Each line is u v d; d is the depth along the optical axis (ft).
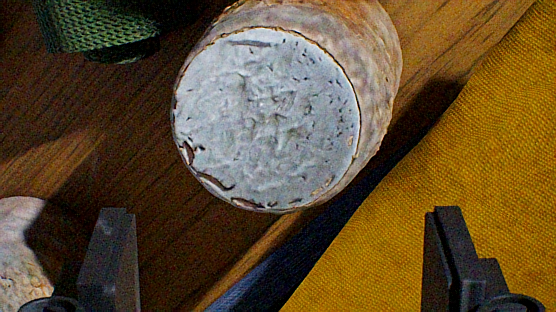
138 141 1.615
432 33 1.488
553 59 1.247
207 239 1.638
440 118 1.310
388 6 1.489
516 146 1.290
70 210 1.668
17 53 1.612
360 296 1.391
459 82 1.500
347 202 1.550
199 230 1.636
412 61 1.504
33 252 1.529
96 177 1.644
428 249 0.824
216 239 1.635
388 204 1.349
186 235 1.642
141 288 1.682
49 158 1.650
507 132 1.286
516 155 1.293
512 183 1.308
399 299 1.385
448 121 1.301
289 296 1.478
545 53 1.247
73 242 1.616
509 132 1.285
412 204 1.339
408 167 1.333
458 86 1.502
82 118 1.622
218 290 1.658
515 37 1.256
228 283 1.651
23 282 1.469
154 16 1.451
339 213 1.554
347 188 1.574
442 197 1.328
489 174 1.308
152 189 1.632
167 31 1.464
